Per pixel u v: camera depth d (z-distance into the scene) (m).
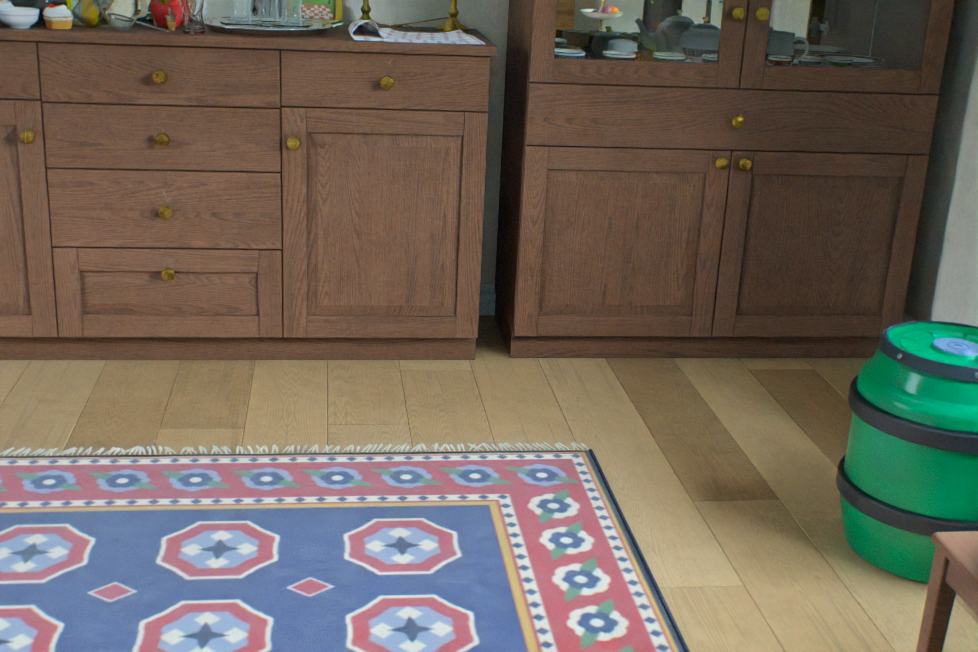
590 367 3.299
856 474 2.322
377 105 3.005
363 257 3.130
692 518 2.488
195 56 2.913
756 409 3.067
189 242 3.058
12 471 2.526
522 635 2.039
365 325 3.188
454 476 2.601
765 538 2.422
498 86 3.478
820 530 2.464
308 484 2.534
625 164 3.149
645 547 2.364
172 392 2.997
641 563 2.294
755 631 2.100
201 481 2.524
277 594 2.123
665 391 3.156
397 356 3.281
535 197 3.148
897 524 2.238
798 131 3.178
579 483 2.596
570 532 2.386
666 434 2.891
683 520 2.478
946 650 2.072
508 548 2.314
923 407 2.174
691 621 2.121
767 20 3.072
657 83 3.090
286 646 1.977
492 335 3.513
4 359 3.148
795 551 2.377
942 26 3.134
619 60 3.062
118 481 2.506
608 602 2.149
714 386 3.207
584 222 3.189
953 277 3.316
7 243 3.006
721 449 2.823
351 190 3.069
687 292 3.294
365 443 2.764
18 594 2.086
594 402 3.062
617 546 2.342
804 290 3.332
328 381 3.114
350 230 3.103
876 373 2.280
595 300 3.265
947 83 3.351
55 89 2.898
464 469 2.636
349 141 3.030
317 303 3.156
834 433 2.944
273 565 2.217
